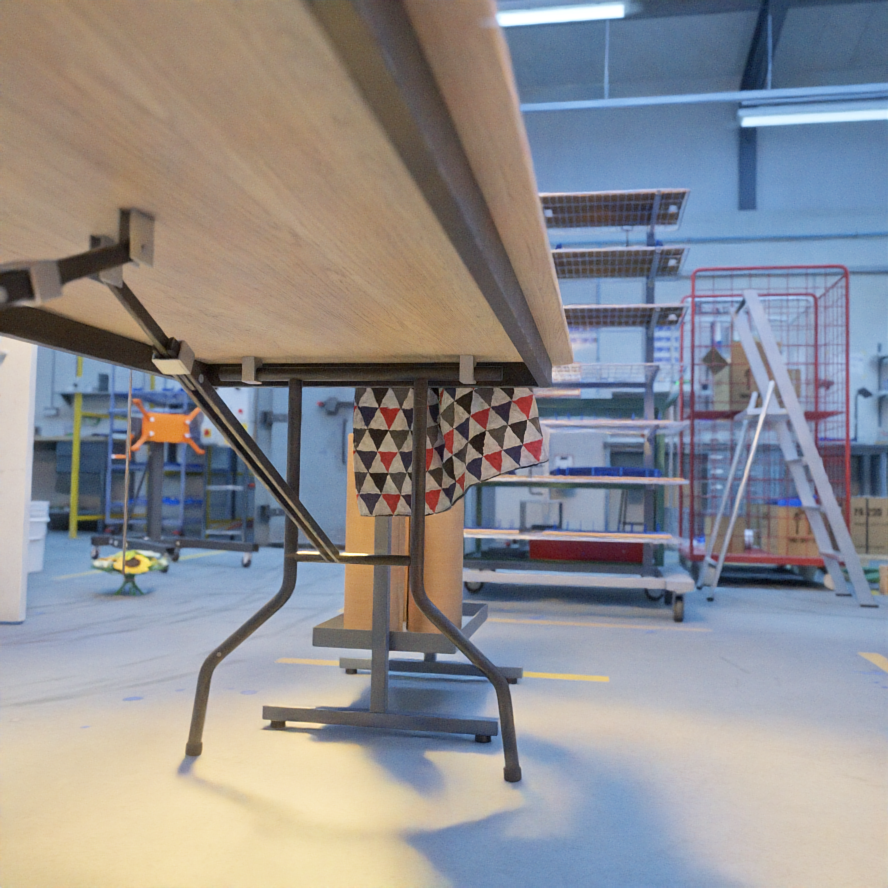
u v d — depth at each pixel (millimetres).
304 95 524
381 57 383
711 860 1187
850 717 1966
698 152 8085
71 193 712
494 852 1198
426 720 1733
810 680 2349
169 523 7422
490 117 550
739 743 1744
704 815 1351
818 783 1512
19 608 2972
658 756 1648
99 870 1118
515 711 1959
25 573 3008
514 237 811
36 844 1194
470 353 1517
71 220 786
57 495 8934
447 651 1764
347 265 927
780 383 4024
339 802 1375
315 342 1433
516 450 1656
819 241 7740
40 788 1410
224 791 1414
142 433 5211
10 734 1705
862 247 7673
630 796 1429
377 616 1761
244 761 1568
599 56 7868
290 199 716
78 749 1618
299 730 1773
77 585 4132
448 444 1663
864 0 6812
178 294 1088
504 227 781
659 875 1137
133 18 441
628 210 3665
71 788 1413
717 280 7878
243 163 638
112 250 723
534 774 1529
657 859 1186
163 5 428
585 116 8290
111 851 1176
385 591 1761
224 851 1184
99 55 480
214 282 1018
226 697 2033
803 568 5153
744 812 1368
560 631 3077
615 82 8237
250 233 816
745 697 2139
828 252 7721
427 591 1967
